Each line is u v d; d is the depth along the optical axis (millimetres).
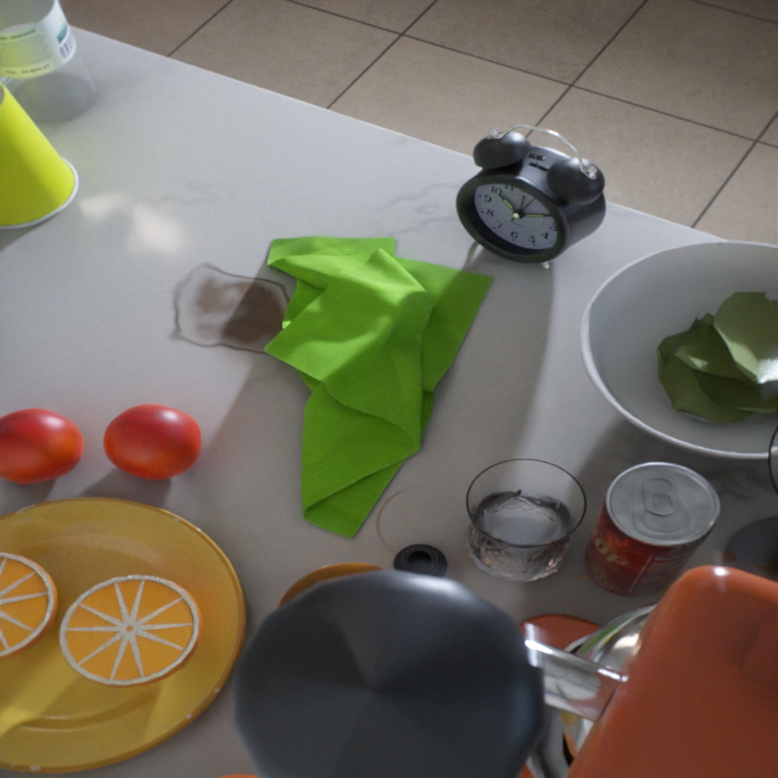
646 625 332
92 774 637
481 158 746
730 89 2074
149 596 648
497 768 99
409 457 733
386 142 878
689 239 815
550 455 729
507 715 100
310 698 100
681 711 286
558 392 753
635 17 2184
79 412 762
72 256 833
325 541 705
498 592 682
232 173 868
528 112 2067
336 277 769
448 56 2152
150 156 881
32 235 845
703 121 2036
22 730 641
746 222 1911
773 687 288
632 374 740
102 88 923
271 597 687
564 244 755
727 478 715
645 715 287
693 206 1935
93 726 641
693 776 277
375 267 794
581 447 731
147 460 697
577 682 311
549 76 2112
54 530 705
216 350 783
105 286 817
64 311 807
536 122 2053
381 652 100
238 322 794
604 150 2010
